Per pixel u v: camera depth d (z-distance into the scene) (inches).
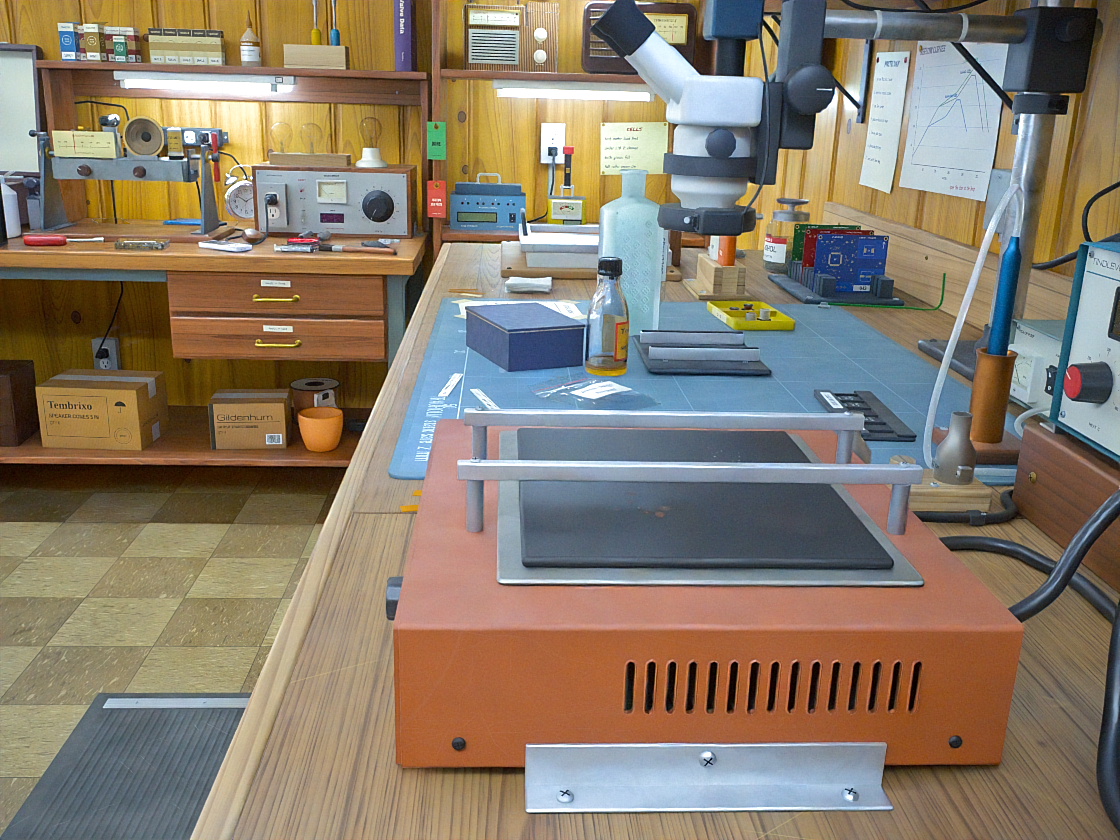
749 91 37.60
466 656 15.25
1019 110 39.96
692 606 15.86
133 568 103.58
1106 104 41.68
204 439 115.42
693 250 74.75
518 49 109.68
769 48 95.01
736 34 38.06
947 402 37.27
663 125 122.68
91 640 89.91
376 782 15.99
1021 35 39.02
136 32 115.21
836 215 72.65
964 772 16.65
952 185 55.74
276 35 117.83
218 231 108.25
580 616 15.45
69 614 94.21
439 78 106.64
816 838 15.05
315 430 111.07
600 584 16.41
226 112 120.04
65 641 89.63
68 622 92.81
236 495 122.99
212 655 88.10
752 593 16.34
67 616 93.85
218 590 99.56
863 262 57.25
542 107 121.66
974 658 15.68
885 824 15.39
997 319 30.51
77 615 94.08
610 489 19.65
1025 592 22.97
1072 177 44.30
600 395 35.13
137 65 110.55
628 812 15.46
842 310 53.64
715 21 37.89
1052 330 35.26
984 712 15.97
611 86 108.15
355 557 23.71
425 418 33.63
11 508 117.30
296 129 120.96
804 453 22.64
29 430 114.22
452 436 23.45
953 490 27.24
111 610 95.16
